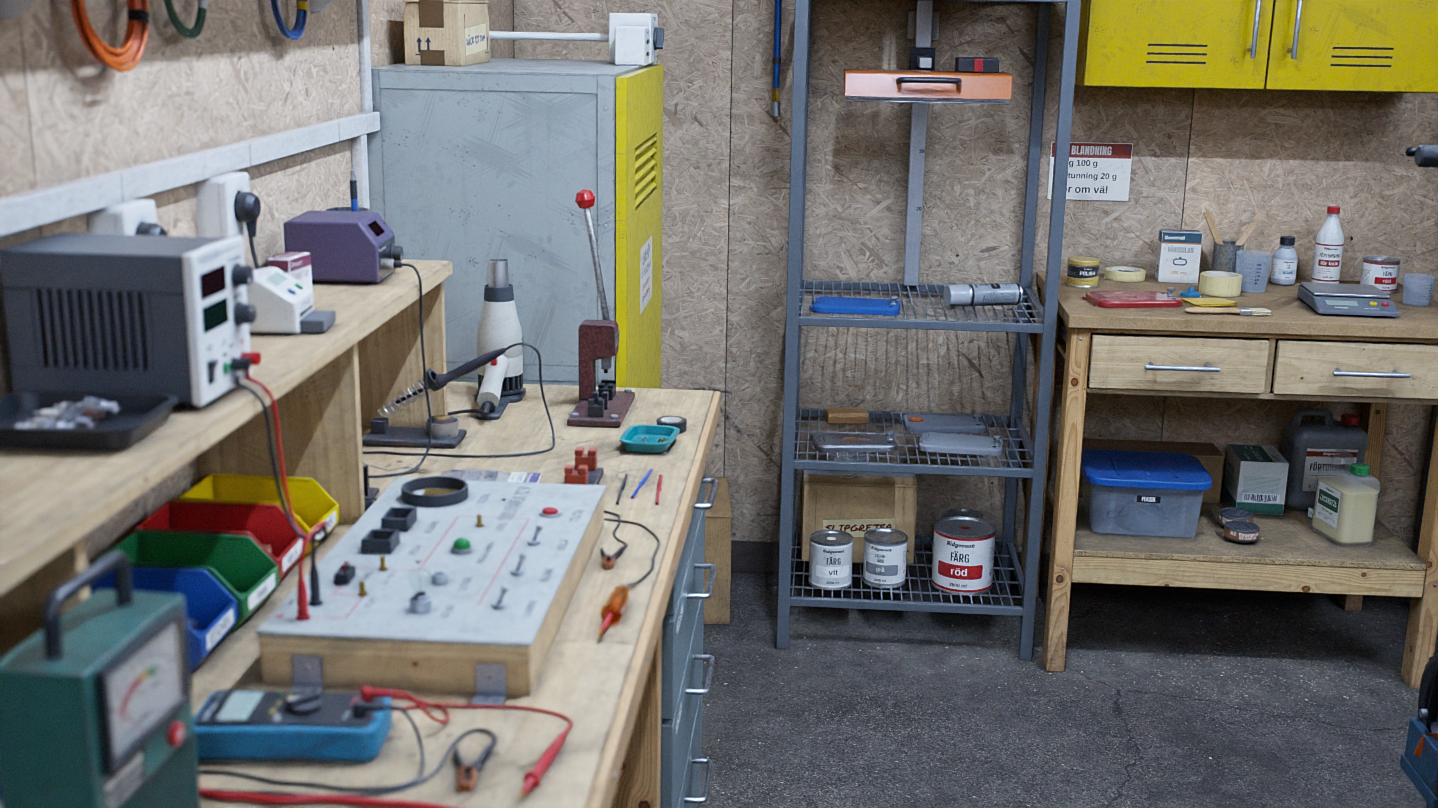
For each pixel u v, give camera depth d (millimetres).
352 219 2243
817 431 4052
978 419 4095
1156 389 3590
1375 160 3998
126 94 1823
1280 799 3210
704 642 3936
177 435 1470
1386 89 3676
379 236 2258
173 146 1958
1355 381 3551
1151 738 3465
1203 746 3433
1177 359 3568
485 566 1759
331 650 1573
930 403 4247
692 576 2616
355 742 1422
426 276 2320
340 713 1448
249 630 1722
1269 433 4199
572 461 2368
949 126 4055
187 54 1991
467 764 1408
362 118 2668
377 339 2484
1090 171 4052
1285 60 3676
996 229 4113
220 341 1583
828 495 4071
